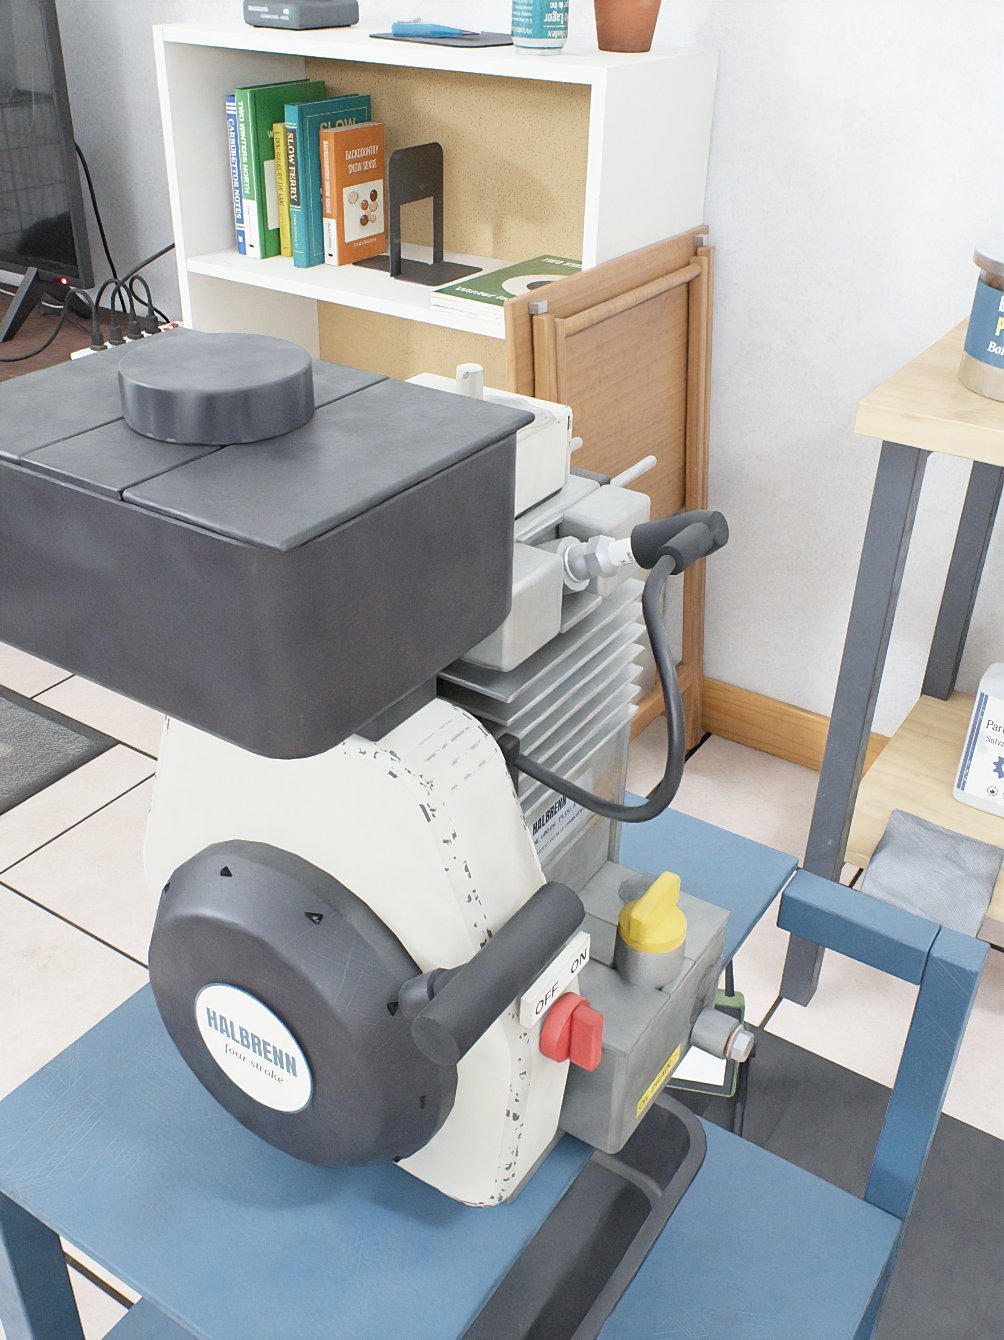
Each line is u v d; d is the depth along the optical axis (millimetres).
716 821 1833
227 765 529
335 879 520
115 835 1774
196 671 386
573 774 611
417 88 1823
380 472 385
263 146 1769
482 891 487
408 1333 547
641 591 594
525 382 1378
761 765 1955
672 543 476
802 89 1549
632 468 638
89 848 1748
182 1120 639
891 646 1801
